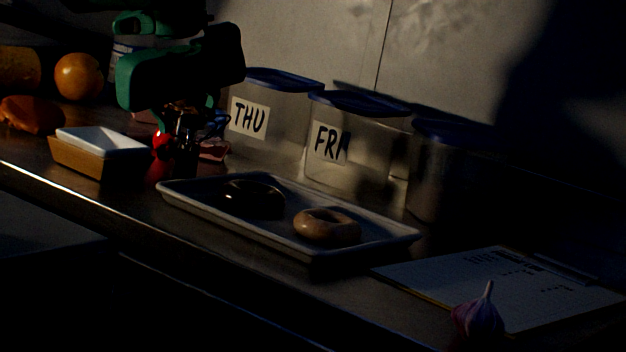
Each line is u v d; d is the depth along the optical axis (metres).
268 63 2.093
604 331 1.353
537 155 1.790
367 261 1.434
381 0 1.935
